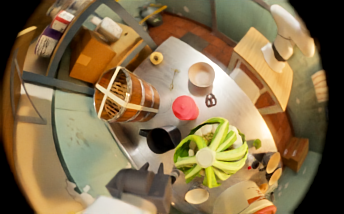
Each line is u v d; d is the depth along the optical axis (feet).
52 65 0.569
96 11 2.334
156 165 1.378
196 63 1.151
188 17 4.037
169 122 1.368
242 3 0.817
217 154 0.660
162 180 0.392
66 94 1.047
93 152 0.941
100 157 0.976
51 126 0.572
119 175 0.352
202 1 2.105
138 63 2.237
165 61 1.458
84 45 1.042
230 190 0.873
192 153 0.973
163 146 1.311
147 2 3.268
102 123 1.437
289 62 0.818
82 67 1.240
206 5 2.233
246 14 1.158
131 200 0.260
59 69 1.059
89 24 2.779
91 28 3.106
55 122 0.656
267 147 0.831
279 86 0.867
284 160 1.663
